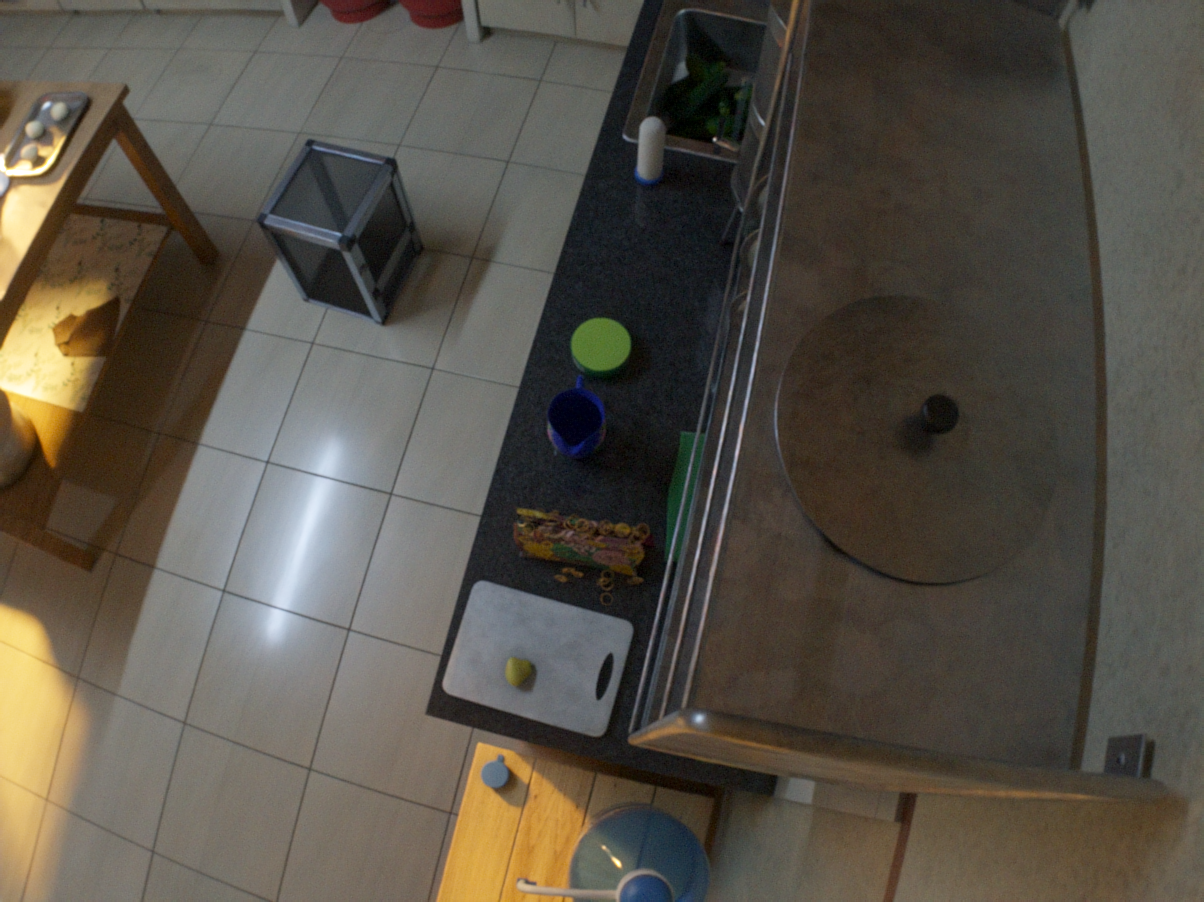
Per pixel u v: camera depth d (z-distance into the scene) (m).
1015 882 0.488
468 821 1.805
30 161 1.787
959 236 0.584
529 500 1.483
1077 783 0.335
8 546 2.310
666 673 0.978
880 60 0.646
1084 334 0.558
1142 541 0.458
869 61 0.645
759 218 1.074
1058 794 0.441
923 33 0.661
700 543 0.659
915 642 0.484
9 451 2.038
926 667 0.478
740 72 2.054
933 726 0.466
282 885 2.001
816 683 0.476
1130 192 0.540
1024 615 0.488
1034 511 0.504
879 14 0.668
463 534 2.346
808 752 0.346
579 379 1.452
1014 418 0.521
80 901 1.944
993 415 0.519
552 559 1.436
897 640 0.484
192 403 2.480
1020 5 0.689
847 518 0.501
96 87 1.888
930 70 0.644
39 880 1.956
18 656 2.190
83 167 1.869
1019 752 0.459
